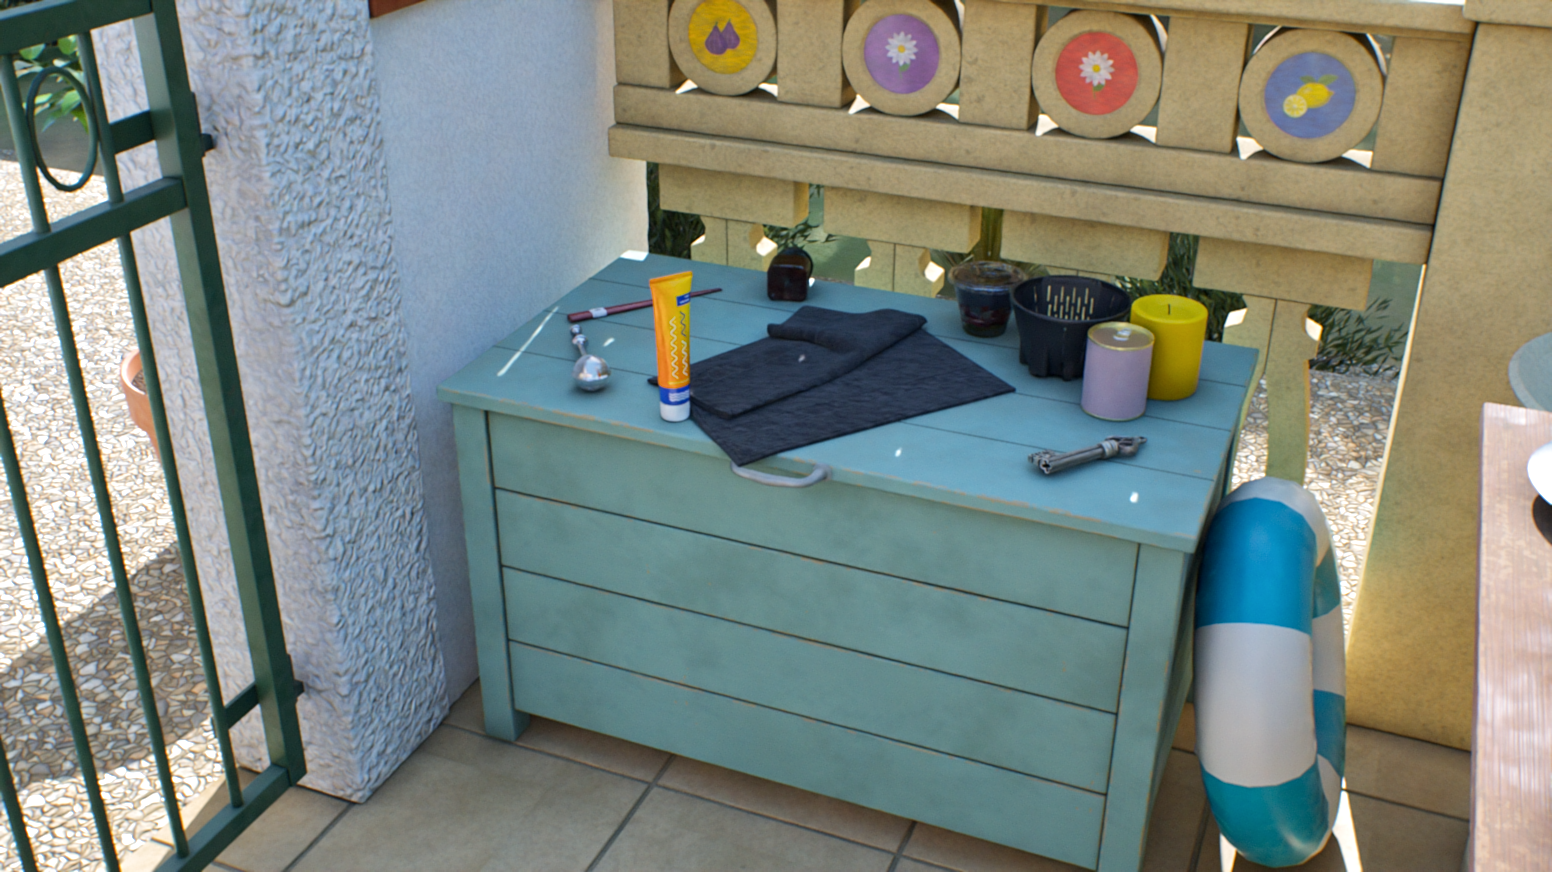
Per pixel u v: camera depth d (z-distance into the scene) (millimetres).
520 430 1856
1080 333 1823
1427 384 1888
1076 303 1935
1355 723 2123
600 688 1988
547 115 2118
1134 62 1930
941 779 1833
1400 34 1783
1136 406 1771
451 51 1880
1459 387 1874
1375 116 1842
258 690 1842
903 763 1845
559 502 1884
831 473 1681
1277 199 1916
